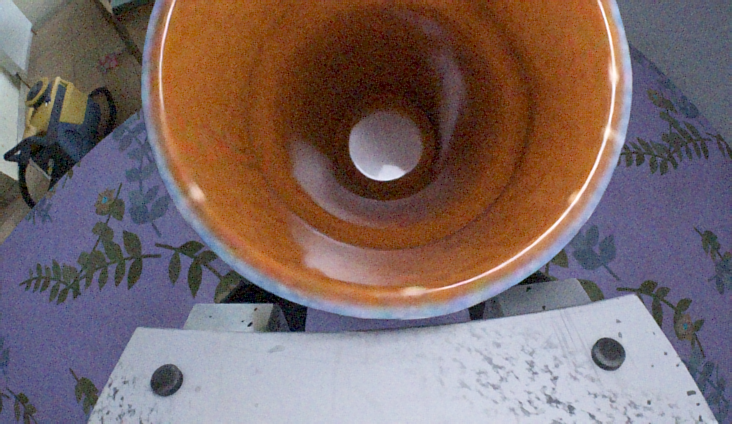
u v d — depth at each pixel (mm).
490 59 77
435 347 51
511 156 77
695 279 250
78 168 302
